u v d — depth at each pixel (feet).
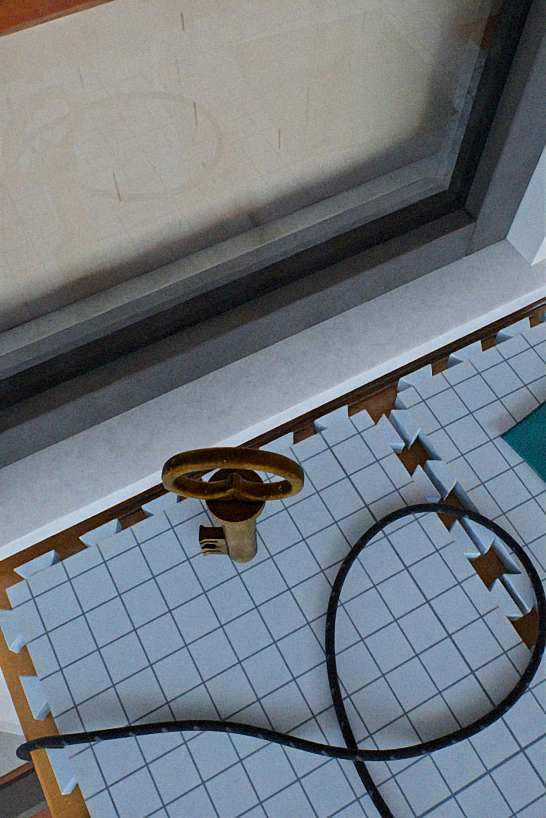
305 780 1.408
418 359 1.920
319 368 1.753
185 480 1.277
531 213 1.804
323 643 1.526
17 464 1.639
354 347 1.781
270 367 1.755
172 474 1.190
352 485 1.689
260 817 1.380
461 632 1.536
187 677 1.495
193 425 1.683
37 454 1.650
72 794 1.454
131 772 1.415
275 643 1.526
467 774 1.412
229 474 1.323
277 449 1.733
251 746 1.436
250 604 1.564
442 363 1.914
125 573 1.595
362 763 1.404
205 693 1.481
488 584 1.646
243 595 1.572
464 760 1.424
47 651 1.520
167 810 1.385
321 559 1.609
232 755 1.429
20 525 1.573
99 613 1.555
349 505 1.667
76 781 1.445
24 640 1.530
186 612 1.556
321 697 1.477
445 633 1.535
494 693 1.480
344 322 1.815
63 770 1.418
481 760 1.424
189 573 1.595
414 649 1.520
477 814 1.381
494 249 1.920
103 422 1.687
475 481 1.693
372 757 1.391
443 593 1.574
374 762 1.422
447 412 1.776
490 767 1.418
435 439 1.743
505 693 1.480
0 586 1.646
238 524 1.290
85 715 1.462
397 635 1.533
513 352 1.855
